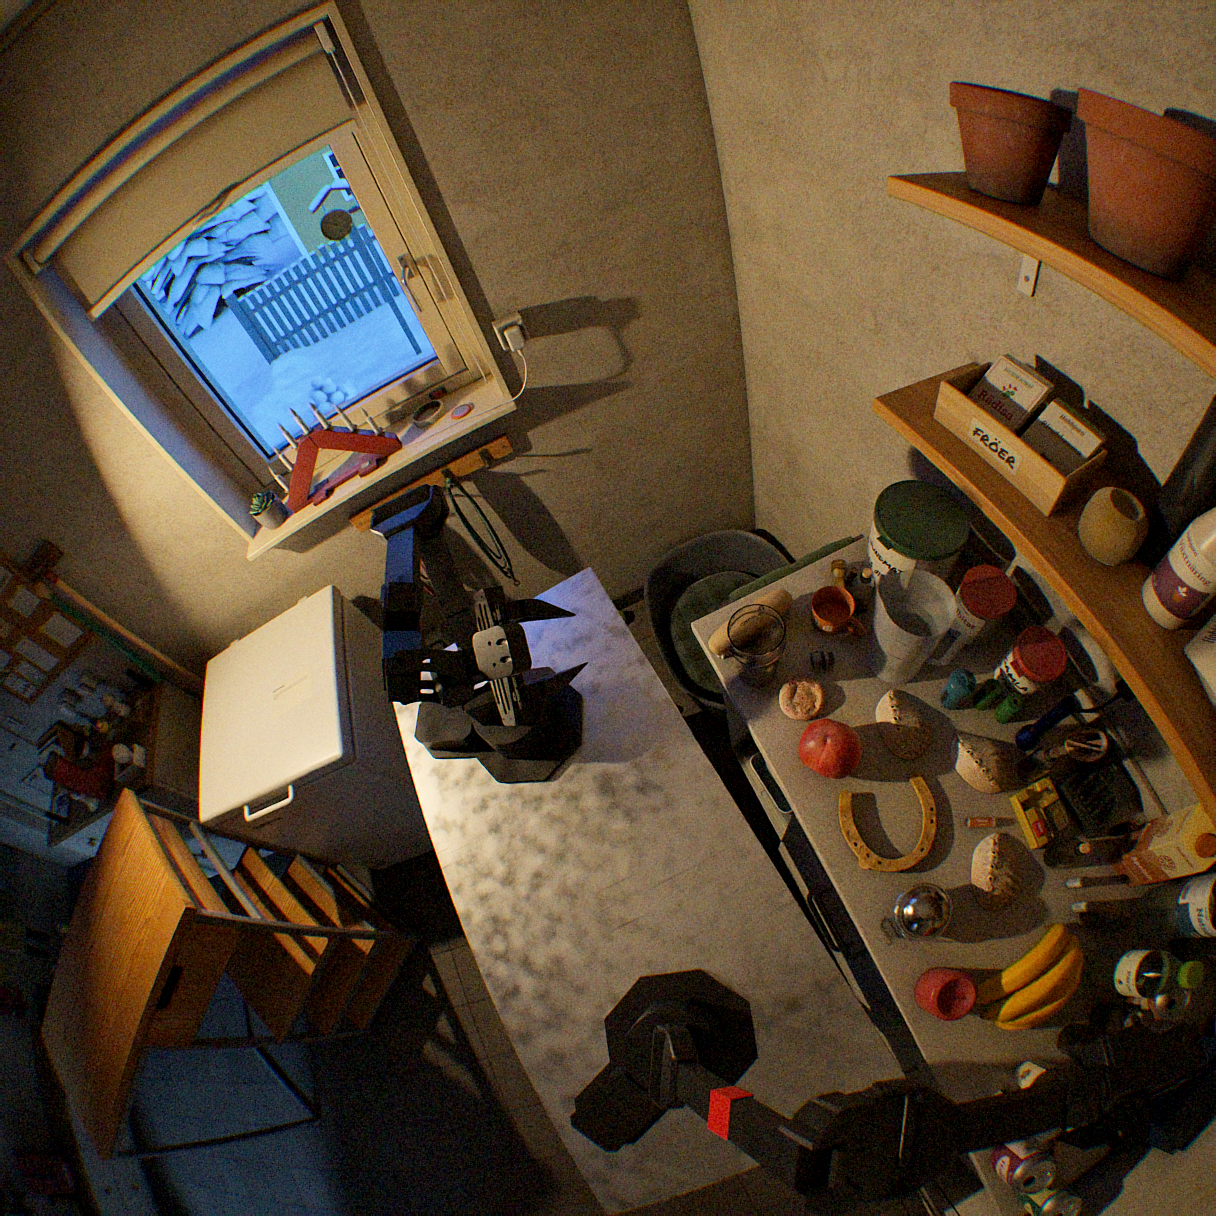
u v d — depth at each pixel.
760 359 1.289
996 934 0.548
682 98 0.757
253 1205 0.867
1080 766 0.612
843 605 0.871
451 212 0.819
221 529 1.108
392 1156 1.075
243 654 1.251
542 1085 0.561
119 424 0.771
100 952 0.683
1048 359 0.494
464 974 1.448
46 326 0.516
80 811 1.088
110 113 0.311
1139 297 0.213
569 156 0.807
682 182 0.923
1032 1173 0.267
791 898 0.649
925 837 0.644
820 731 0.705
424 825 1.468
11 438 0.600
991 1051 0.455
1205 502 0.301
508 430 1.289
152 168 0.469
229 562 1.189
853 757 0.683
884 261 0.680
